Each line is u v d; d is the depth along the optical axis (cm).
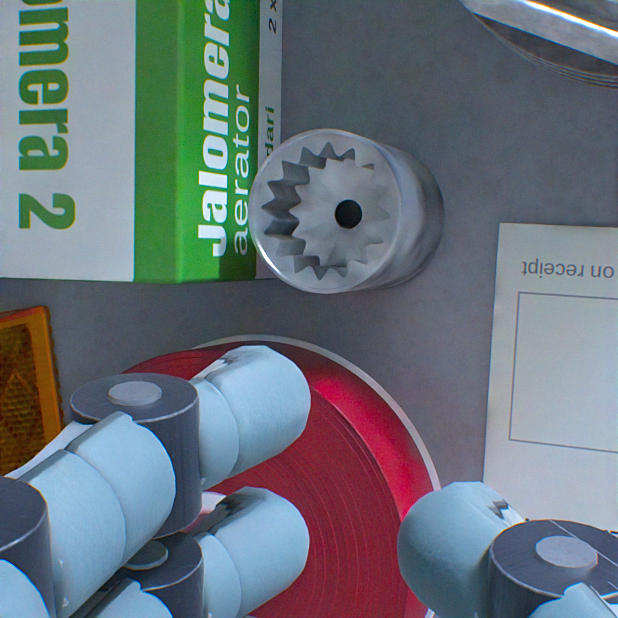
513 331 31.7
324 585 30.3
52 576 8.6
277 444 11.9
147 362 32.1
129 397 10.7
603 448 30.9
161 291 36.3
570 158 30.9
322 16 33.6
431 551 12.2
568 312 31.1
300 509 30.4
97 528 9.1
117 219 28.7
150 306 36.5
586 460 31.1
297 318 34.5
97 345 37.4
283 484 30.6
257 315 35.0
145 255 28.5
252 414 11.5
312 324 34.3
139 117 28.3
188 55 28.1
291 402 11.9
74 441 9.6
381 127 33.1
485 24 28.8
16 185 29.9
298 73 34.0
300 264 29.7
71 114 29.1
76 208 29.2
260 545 12.2
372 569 29.7
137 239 28.5
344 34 33.4
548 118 31.1
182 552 11.5
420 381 33.0
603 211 30.7
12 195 30.0
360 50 33.2
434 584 12.1
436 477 32.8
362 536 29.8
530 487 31.8
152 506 9.9
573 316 31.0
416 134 32.6
